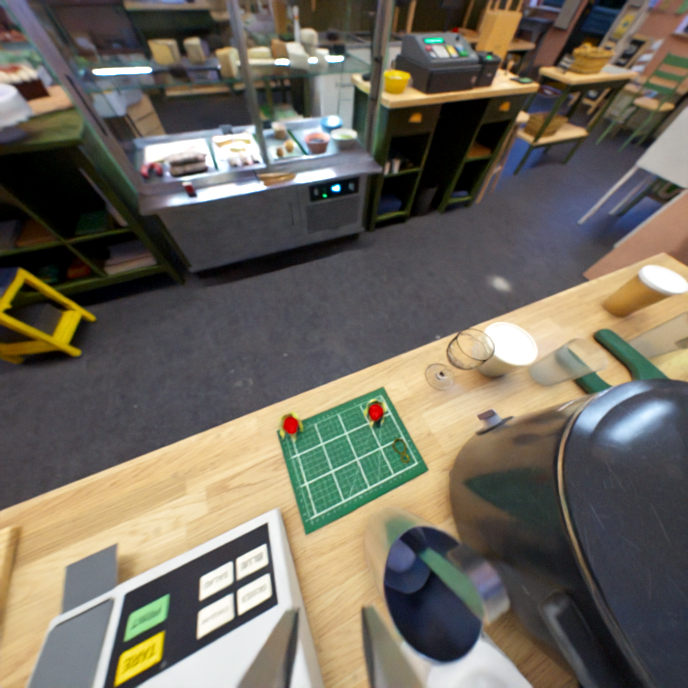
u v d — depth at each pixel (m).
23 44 1.824
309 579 0.339
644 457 0.195
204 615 0.272
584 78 2.194
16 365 1.436
